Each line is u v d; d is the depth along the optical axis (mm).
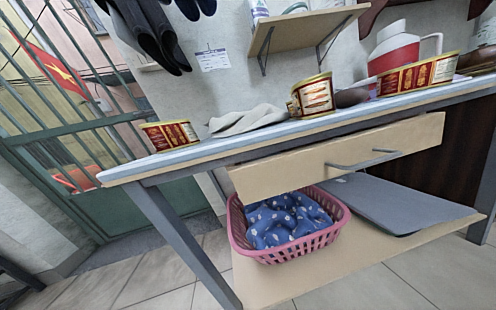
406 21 602
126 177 140
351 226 411
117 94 2538
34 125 2379
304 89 167
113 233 822
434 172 462
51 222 659
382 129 182
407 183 553
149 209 167
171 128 219
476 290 310
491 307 284
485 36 538
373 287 355
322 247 358
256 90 562
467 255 374
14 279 589
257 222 410
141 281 524
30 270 592
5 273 536
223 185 655
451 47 683
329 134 189
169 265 565
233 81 536
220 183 649
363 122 194
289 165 169
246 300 295
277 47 494
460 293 312
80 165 688
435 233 337
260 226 394
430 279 345
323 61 581
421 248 415
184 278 496
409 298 322
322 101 164
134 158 722
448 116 384
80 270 654
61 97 2343
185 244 192
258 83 556
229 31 488
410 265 382
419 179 509
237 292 314
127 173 138
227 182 655
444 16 630
